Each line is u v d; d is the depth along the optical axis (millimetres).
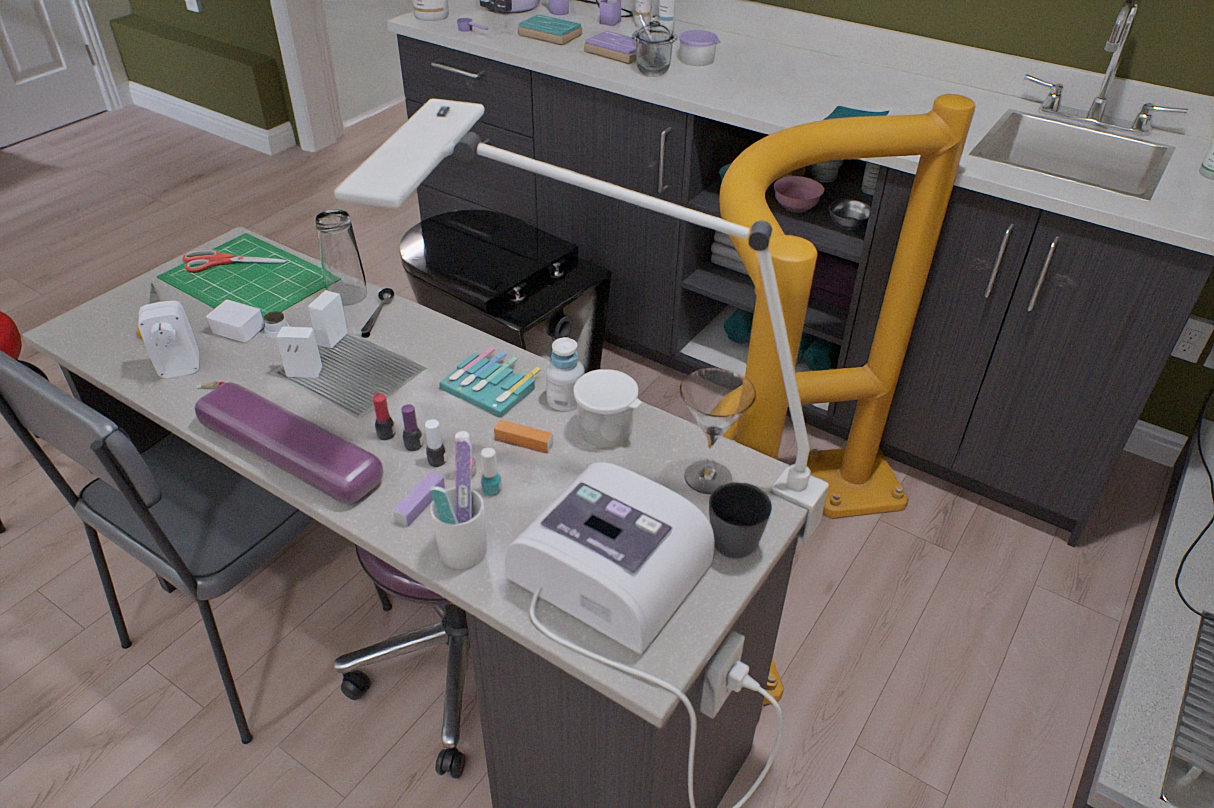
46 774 1871
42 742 1924
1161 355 1961
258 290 1850
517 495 1428
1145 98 2148
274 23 3776
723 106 2239
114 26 4226
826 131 1801
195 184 3826
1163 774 1707
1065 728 1975
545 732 1424
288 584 2246
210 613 1724
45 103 4133
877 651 2118
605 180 2570
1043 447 2237
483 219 2686
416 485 1442
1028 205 1953
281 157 4027
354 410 1577
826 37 2496
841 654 2111
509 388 1596
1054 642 2142
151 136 4175
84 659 2078
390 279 3291
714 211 2422
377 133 4227
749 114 2204
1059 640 2147
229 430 1475
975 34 2303
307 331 1599
